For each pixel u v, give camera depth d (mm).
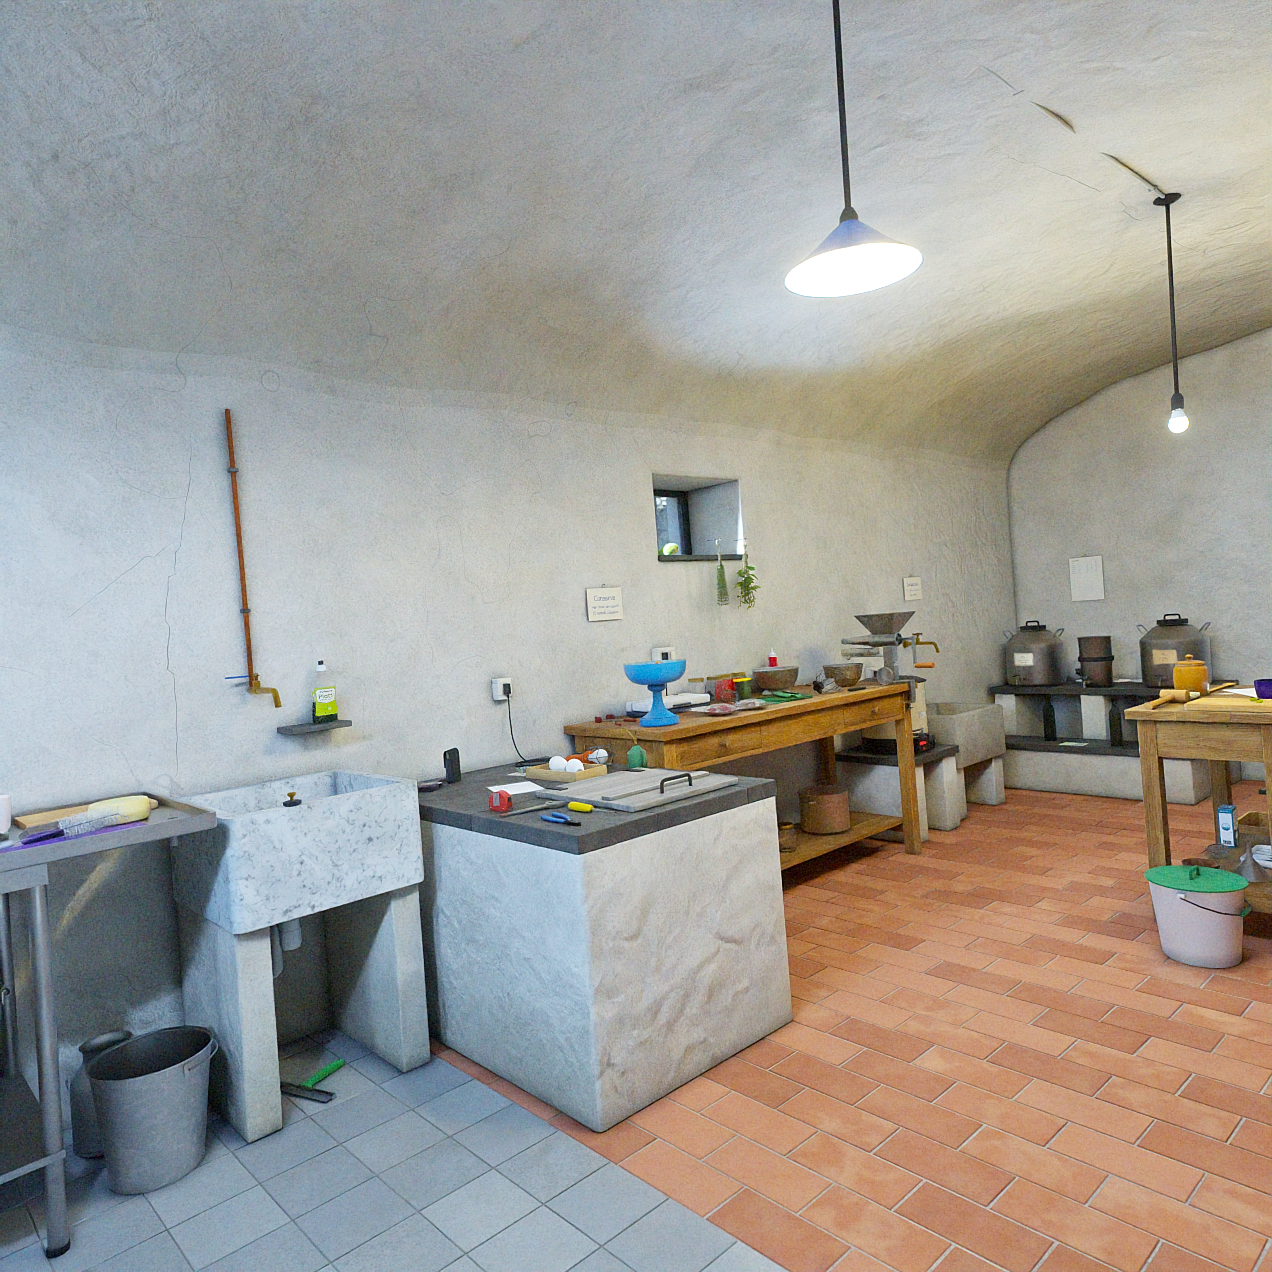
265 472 2968
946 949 3283
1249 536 5552
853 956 3277
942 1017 2764
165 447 2770
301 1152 2314
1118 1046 2532
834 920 3656
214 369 2857
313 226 2645
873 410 5117
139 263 2547
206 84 2140
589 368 3716
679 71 2352
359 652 3158
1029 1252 1785
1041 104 2710
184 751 2770
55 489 2577
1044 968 3071
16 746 2492
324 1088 2626
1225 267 4260
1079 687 5840
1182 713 3267
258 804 2866
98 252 2481
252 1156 2318
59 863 2547
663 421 4191
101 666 2632
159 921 2707
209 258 2621
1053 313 4550
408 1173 2184
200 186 2390
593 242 3055
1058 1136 2142
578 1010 2302
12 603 2498
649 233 3078
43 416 2566
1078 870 4084
